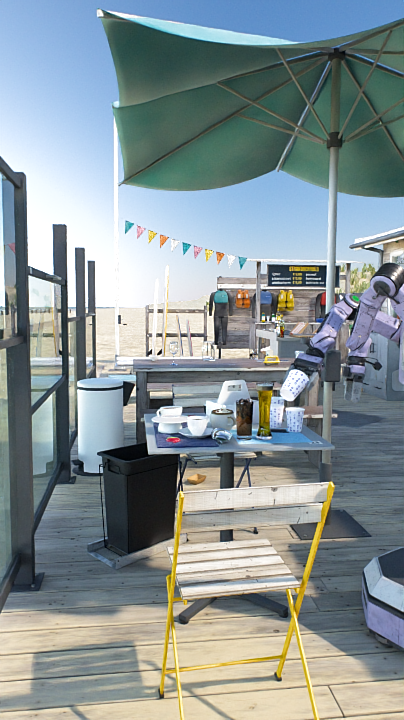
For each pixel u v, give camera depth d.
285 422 2.502
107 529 2.861
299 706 1.752
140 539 2.771
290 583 1.608
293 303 12.924
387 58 2.907
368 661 1.978
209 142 3.645
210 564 1.711
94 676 1.889
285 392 1.928
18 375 2.401
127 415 6.435
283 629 2.171
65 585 2.503
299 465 4.436
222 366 4.675
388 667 1.945
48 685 1.842
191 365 4.741
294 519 1.496
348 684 1.855
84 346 5.377
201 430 2.184
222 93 3.042
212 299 12.686
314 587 2.499
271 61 2.730
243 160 3.834
